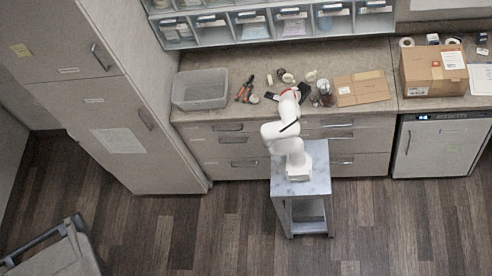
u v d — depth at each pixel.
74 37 1.752
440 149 2.556
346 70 2.389
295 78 2.424
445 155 2.616
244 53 2.579
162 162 2.701
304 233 2.809
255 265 2.876
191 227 3.089
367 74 2.343
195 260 2.966
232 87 2.472
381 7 2.014
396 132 2.615
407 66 2.146
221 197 3.161
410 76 2.114
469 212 2.780
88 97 2.127
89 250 1.964
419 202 2.878
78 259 1.925
